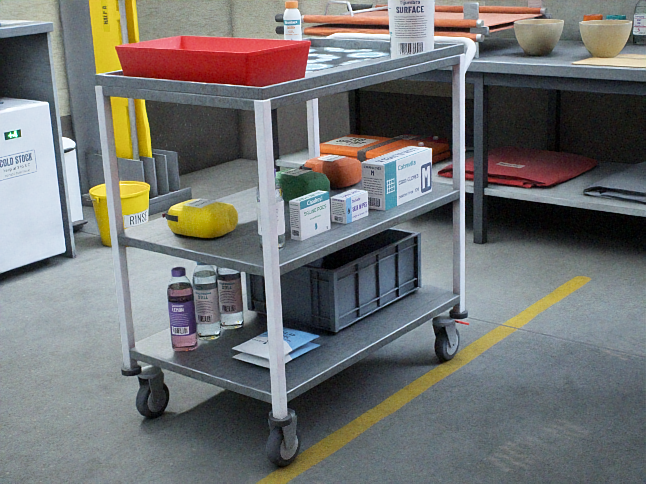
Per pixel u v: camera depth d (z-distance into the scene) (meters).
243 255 2.301
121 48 2.341
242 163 5.499
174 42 2.501
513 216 4.315
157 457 2.464
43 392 2.841
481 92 3.795
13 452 2.517
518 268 3.676
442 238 4.059
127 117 4.551
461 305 2.881
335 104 5.127
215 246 2.375
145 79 2.299
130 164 4.566
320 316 2.639
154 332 3.233
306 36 5.132
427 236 4.093
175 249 2.383
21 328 3.313
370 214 2.581
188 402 2.744
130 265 3.894
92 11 4.511
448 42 2.794
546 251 3.849
